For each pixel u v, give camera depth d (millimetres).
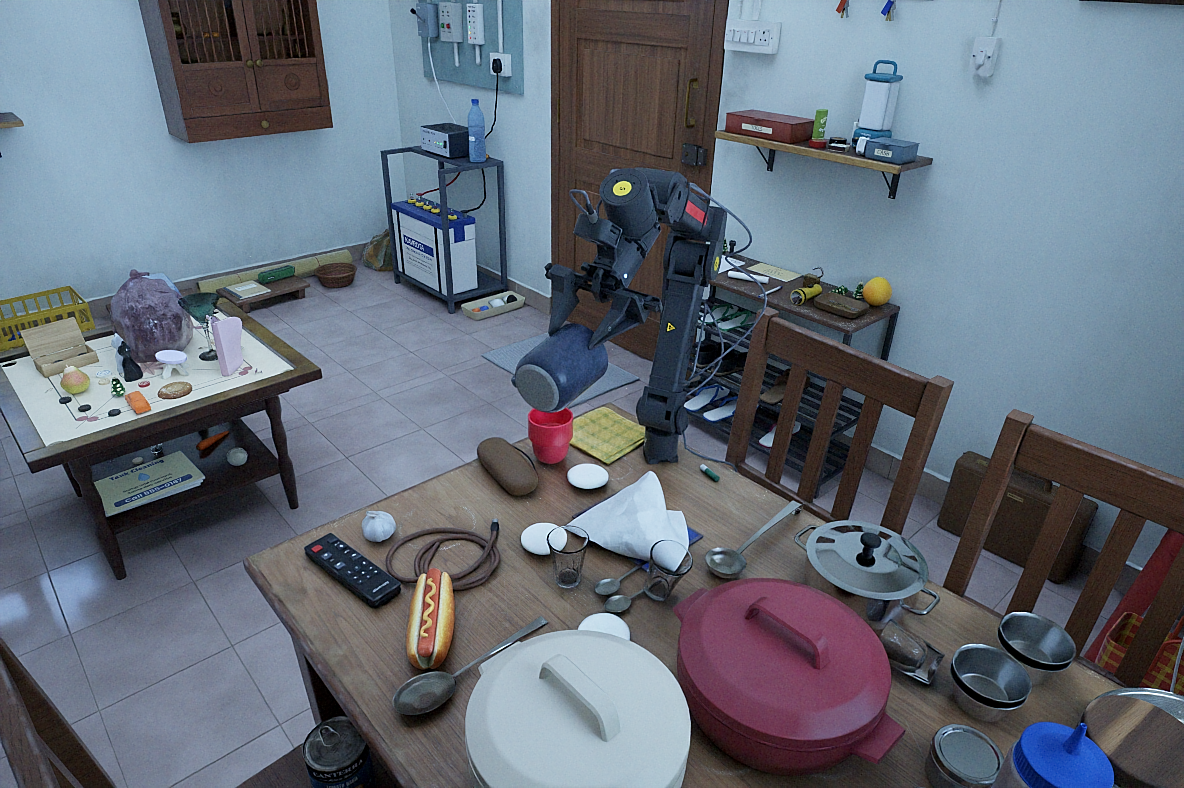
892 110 2185
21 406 1960
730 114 2462
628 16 2862
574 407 3024
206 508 2405
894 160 2087
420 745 844
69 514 2361
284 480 2346
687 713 768
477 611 1026
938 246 2245
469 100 3794
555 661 763
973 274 2193
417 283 3997
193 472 2280
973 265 2185
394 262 4125
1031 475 2163
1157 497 1064
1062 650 938
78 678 1813
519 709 749
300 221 4208
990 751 803
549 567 1106
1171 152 1755
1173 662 1678
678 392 1313
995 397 2258
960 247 2197
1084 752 596
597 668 795
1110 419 2036
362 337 3563
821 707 779
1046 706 905
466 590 1060
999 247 2115
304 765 1143
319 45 3617
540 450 1312
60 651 1883
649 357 3385
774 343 1531
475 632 992
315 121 3742
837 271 2529
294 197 4135
